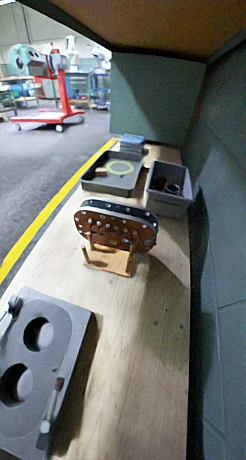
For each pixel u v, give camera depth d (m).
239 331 0.242
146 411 0.229
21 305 0.301
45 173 1.115
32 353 0.244
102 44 0.611
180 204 0.546
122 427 0.210
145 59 0.724
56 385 0.194
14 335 0.258
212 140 0.607
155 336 0.328
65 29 3.685
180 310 0.375
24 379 0.233
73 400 0.230
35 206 0.855
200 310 0.414
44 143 1.571
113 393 0.246
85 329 0.290
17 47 1.204
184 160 1.173
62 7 0.313
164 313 0.368
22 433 0.164
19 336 0.259
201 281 0.464
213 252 0.436
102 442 0.192
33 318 0.287
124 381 0.262
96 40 0.553
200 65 0.687
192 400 0.295
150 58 0.716
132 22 0.404
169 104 0.896
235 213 0.360
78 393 0.239
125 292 0.398
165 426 0.214
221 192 0.460
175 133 1.041
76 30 0.418
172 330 0.340
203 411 0.248
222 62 0.583
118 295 0.391
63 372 0.232
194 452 0.221
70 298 0.370
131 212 0.394
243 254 0.296
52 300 0.321
